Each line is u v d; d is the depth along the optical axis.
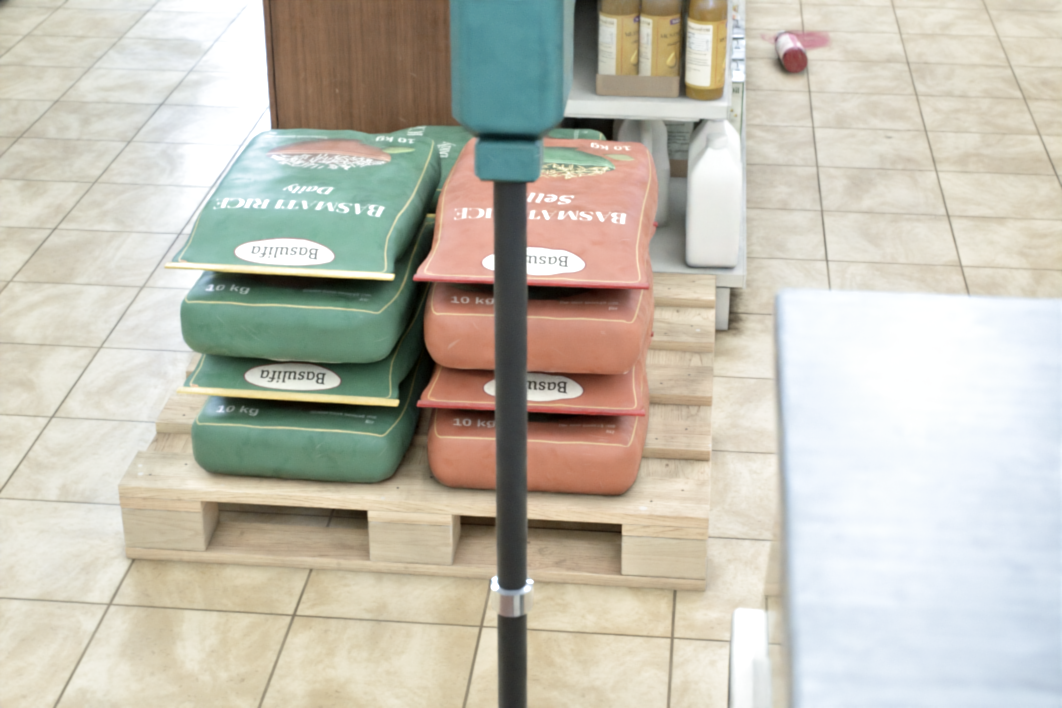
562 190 3.062
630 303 2.933
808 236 4.384
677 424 3.257
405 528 3.049
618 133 4.049
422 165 3.196
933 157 4.860
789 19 5.992
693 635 2.935
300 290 2.967
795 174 4.748
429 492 3.048
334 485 3.068
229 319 2.939
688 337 3.569
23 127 5.061
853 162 4.826
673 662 2.871
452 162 3.481
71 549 3.158
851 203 4.571
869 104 5.240
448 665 2.863
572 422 3.039
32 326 3.941
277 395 2.992
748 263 4.242
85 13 6.046
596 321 2.885
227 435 3.038
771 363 3.788
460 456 3.004
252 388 3.012
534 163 1.666
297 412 3.064
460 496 3.037
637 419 3.080
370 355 2.940
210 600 3.021
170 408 3.308
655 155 4.059
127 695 2.794
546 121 1.641
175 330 3.924
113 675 2.839
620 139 4.050
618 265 2.882
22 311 4.008
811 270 4.207
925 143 4.955
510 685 1.944
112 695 2.794
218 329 2.948
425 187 3.147
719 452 3.459
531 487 3.022
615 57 3.720
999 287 4.125
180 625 2.958
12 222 4.456
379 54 3.745
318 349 2.942
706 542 3.003
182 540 3.104
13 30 5.874
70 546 3.166
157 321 3.963
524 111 1.632
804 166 4.799
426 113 3.792
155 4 6.141
